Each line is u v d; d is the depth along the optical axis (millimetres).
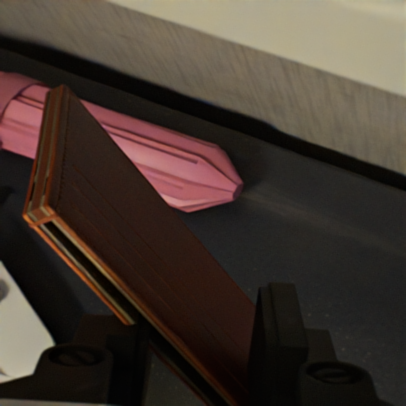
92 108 531
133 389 179
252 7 85
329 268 514
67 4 528
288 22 85
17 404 137
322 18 81
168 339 182
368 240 517
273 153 548
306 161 542
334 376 171
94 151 217
